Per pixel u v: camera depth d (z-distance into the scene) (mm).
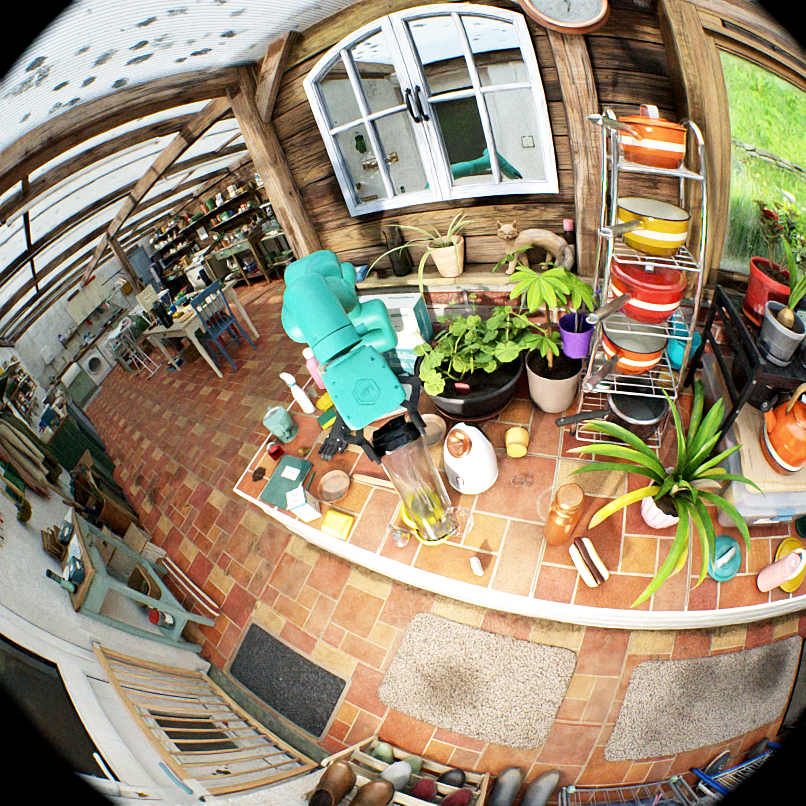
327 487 1064
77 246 2178
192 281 5735
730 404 635
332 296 458
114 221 2299
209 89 654
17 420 1133
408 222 1160
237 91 760
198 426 2619
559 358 1006
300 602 1322
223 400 2798
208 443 2398
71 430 2043
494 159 831
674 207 495
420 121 802
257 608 1317
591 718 629
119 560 1281
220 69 621
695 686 503
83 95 223
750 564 442
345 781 388
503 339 994
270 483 1118
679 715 436
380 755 637
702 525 472
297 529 1286
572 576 664
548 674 845
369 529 920
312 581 1400
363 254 1349
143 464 2456
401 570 974
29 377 2728
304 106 872
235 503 1872
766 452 467
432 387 1009
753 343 468
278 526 1685
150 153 1560
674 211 500
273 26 493
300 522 989
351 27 577
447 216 1086
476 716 784
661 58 352
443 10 468
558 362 995
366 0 479
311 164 1074
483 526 840
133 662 616
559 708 714
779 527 446
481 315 1238
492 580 724
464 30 524
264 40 568
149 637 855
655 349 761
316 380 1426
